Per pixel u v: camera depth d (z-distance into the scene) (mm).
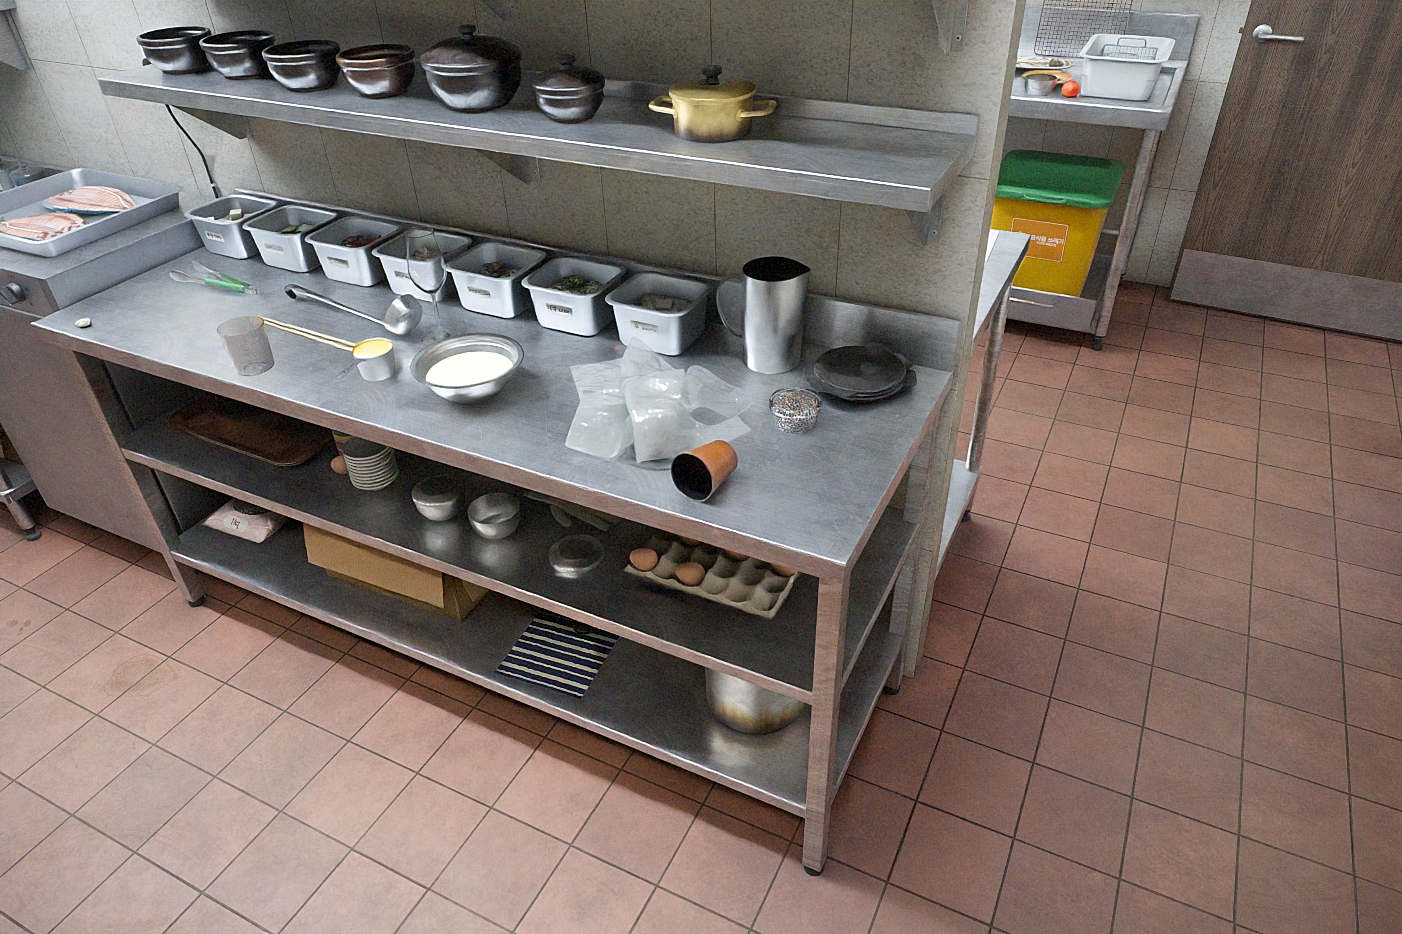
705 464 1390
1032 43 3603
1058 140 3762
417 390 1725
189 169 2424
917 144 1464
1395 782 1970
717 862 1869
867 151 1444
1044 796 1967
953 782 2001
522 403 1678
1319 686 2180
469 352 1752
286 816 1983
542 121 1626
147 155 2470
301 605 2219
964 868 1843
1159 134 3524
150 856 1917
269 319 1965
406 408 1676
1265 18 3133
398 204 2156
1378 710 2120
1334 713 2117
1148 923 1745
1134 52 3285
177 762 2103
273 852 1916
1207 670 2228
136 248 2175
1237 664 2241
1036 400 3207
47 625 2467
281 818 1979
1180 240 3759
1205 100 3463
